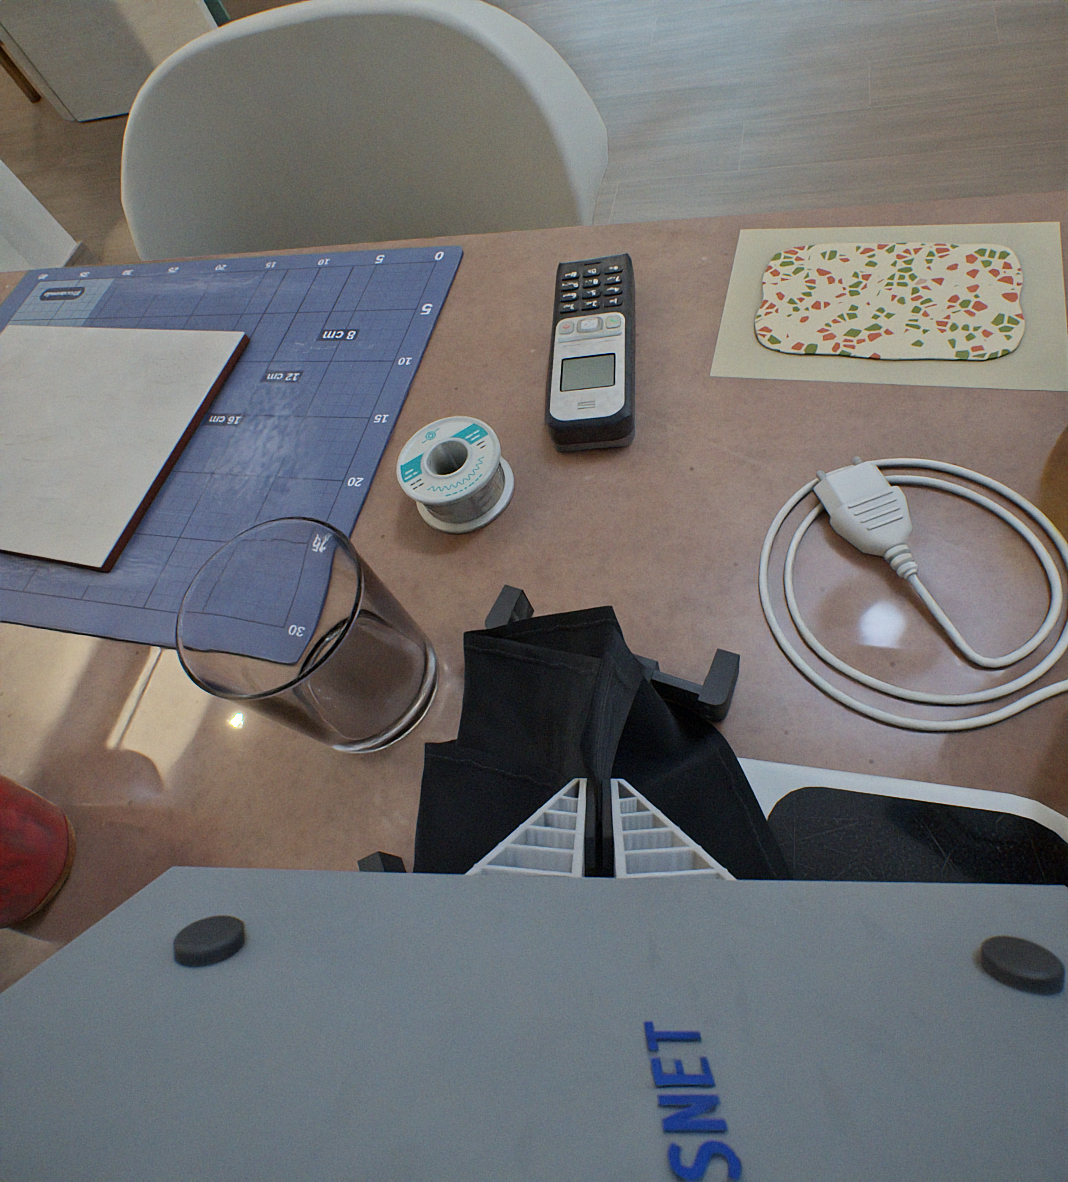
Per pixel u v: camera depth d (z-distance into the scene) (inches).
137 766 13.98
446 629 13.88
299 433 17.37
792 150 63.86
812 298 15.73
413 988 2.27
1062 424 12.99
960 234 15.78
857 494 12.59
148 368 19.62
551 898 2.85
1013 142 57.93
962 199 16.29
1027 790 10.30
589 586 13.62
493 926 2.64
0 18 91.36
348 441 16.84
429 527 15.19
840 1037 2.01
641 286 17.32
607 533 14.10
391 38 21.41
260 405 18.22
